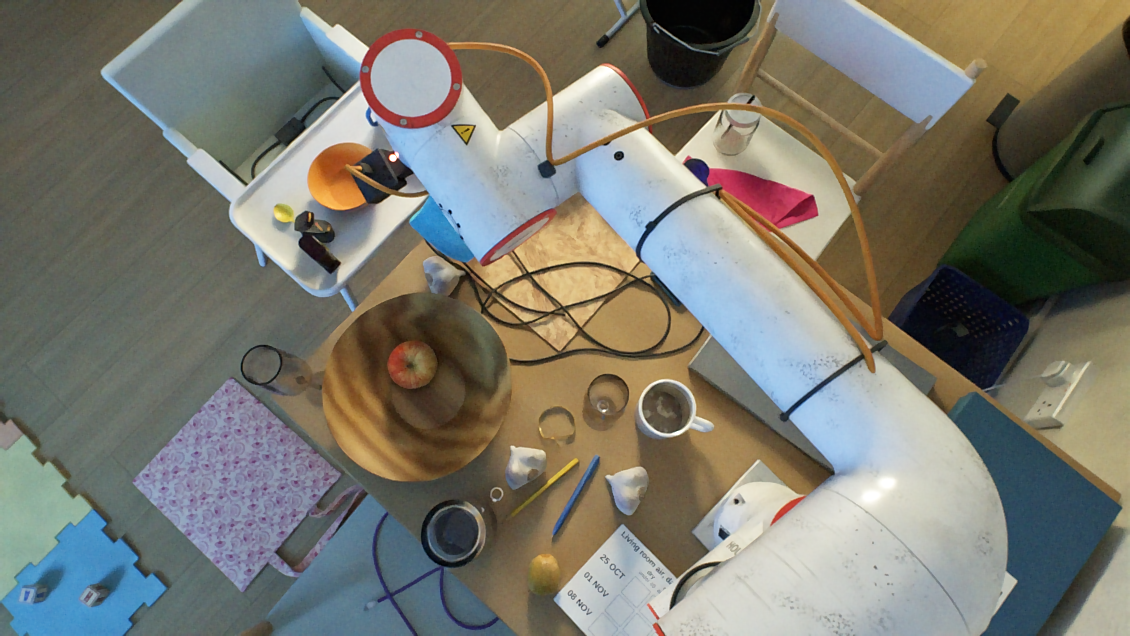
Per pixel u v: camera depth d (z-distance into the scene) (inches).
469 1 82.28
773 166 56.32
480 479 38.78
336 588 47.87
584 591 36.84
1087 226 52.30
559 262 42.16
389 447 37.86
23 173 76.72
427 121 19.70
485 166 20.03
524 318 41.21
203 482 66.83
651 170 19.42
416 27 81.37
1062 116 65.45
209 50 43.46
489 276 41.96
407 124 19.64
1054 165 56.45
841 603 13.73
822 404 16.54
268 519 65.82
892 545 14.08
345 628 47.16
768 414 38.66
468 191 20.03
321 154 42.06
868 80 46.75
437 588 47.79
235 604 64.18
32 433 68.78
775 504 31.16
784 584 14.33
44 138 77.90
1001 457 37.01
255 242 41.80
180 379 70.10
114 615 63.69
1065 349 56.75
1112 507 36.24
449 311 38.86
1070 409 49.07
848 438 16.23
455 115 20.09
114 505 66.77
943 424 15.75
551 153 20.07
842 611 13.65
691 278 18.51
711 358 39.58
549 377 40.32
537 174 20.33
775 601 14.14
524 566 37.48
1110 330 52.74
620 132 19.57
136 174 76.52
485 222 20.09
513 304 41.46
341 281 41.05
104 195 75.86
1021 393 57.88
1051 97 66.87
